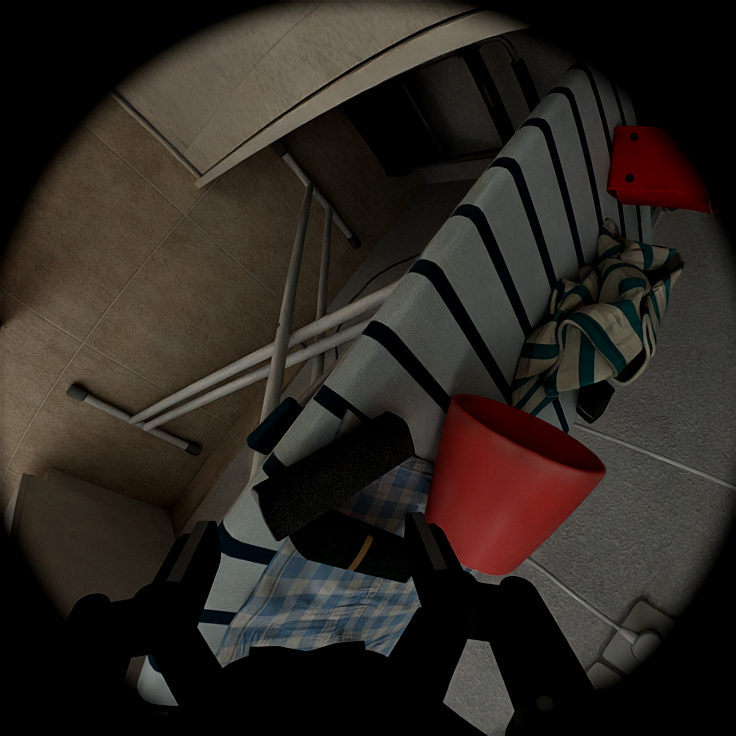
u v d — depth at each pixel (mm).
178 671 69
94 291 765
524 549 208
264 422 256
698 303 491
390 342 205
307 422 197
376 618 306
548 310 305
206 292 926
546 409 374
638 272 266
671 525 384
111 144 678
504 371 293
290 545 208
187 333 932
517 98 744
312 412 198
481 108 830
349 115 951
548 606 420
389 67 239
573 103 236
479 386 277
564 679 72
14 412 725
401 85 777
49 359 747
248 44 310
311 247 1062
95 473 892
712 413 412
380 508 251
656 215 466
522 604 98
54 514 689
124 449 923
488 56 688
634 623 347
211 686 67
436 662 76
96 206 708
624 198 299
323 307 718
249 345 1049
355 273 1177
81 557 647
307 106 334
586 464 226
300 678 76
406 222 1161
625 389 503
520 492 190
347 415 201
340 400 198
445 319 227
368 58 253
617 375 282
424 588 120
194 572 112
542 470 182
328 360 1001
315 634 257
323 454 186
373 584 280
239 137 495
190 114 529
